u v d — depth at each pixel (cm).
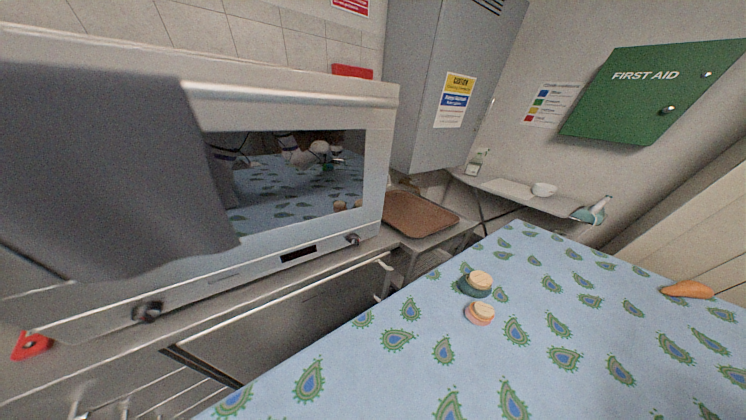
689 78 79.5
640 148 104.3
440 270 68.4
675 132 95.0
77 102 16.5
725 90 82.8
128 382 41.6
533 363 45.3
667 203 91.9
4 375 32.4
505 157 153.6
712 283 75.3
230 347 52.5
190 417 63.2
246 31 64.5
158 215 23.7
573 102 116.3
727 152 82.9
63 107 16.2
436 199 204.6
